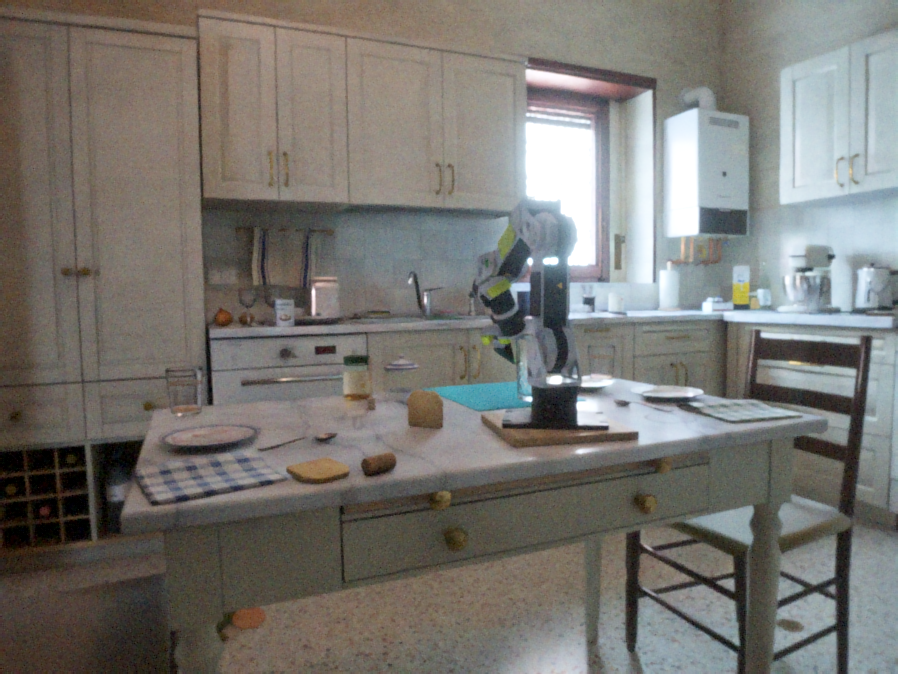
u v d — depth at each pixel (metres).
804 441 1.620
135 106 2.229
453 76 2.816
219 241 2.776
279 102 2.523
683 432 1.048
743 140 3.599
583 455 0.925
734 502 1.120
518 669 1.631
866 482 2.549
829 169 2.913
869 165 2.734
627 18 3.573
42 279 2.148
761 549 1.184
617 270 3.955
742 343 3.123
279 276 2.843
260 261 2.780
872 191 2.754
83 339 2.210
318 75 2.579
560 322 1.078
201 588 0.761
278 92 2.519
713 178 3.523
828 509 1.509
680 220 3.615
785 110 3.112
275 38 2.503
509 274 1.244
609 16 3.522
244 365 2.292
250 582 0.787
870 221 3.054
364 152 2.684
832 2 3.164
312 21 2.873
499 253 1.211
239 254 2.814
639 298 3.727
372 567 0.849
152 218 2.277
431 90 2.779
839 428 2.653
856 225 3.123
